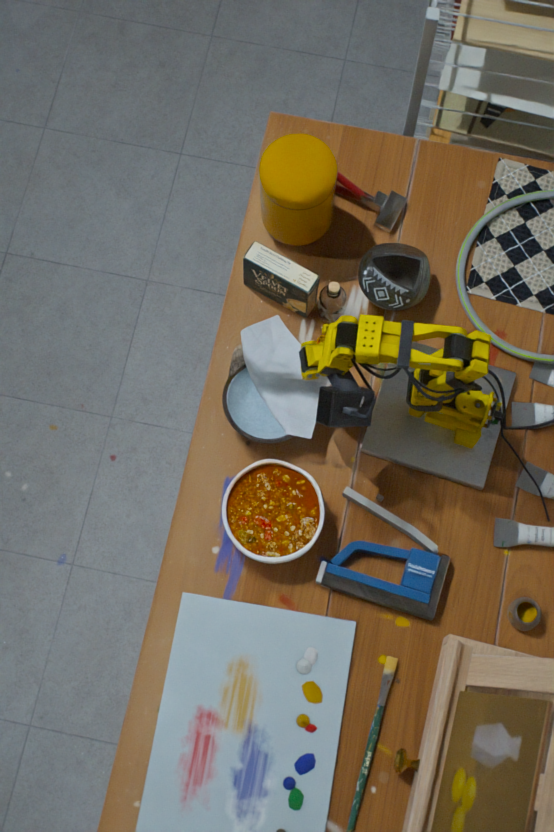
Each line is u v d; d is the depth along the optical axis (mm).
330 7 2787
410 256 1629
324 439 1619
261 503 1537
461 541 1576
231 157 2659
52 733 2262
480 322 1661
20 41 2750
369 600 1548
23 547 2375
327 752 1483
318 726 1493
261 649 1523
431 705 1481
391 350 1380
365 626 1539
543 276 1695
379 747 1492
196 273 2569
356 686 1515
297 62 2739
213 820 1457
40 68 2728
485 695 1392
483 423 1541
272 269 1601
